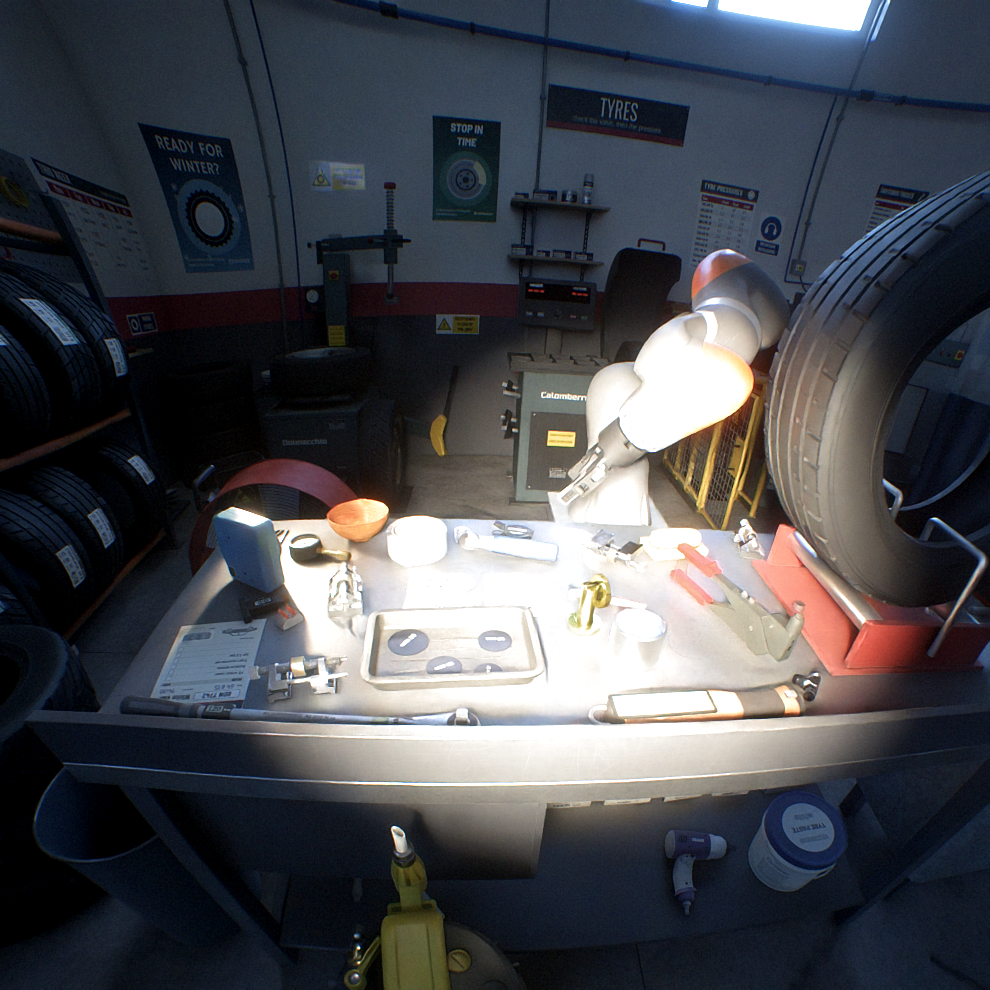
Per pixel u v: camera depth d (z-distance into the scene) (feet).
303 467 5.495
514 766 1.819
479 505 10.469
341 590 2.537
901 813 4.148
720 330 2.433
